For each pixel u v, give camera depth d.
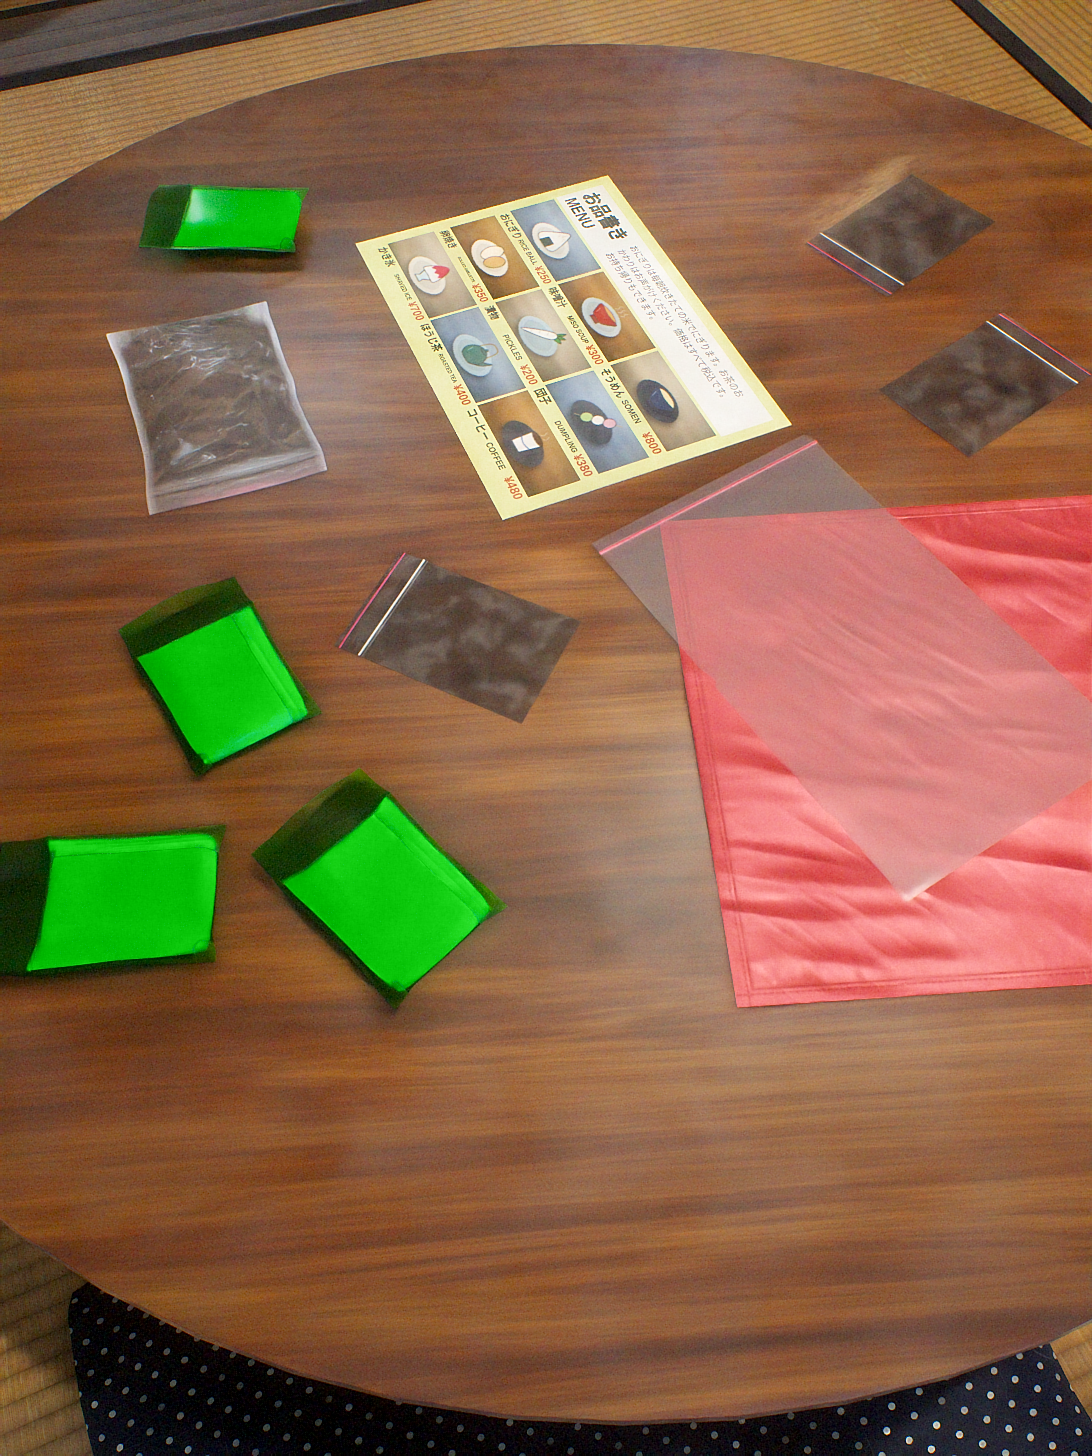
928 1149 0.466
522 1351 0.430
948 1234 0.450
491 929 0.515
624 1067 0.483
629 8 1.499
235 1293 0.441
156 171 0.801
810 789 0.549
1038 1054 0.485
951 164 0.800
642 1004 0.497
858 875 0.526
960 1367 0.428
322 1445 0.616
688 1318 0.435
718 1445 0.640
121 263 0.751
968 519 0.635
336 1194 0.458
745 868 0.528
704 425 0.674
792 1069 0.483
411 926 0.499
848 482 0.651
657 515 0.639
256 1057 0.486
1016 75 1.414
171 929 0.500
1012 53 1.438
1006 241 0.757
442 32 1.473
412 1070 0.483
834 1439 0.626
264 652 0.578
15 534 0.635
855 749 0.560
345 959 0.508
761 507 0.642
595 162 0.805
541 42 1.461
